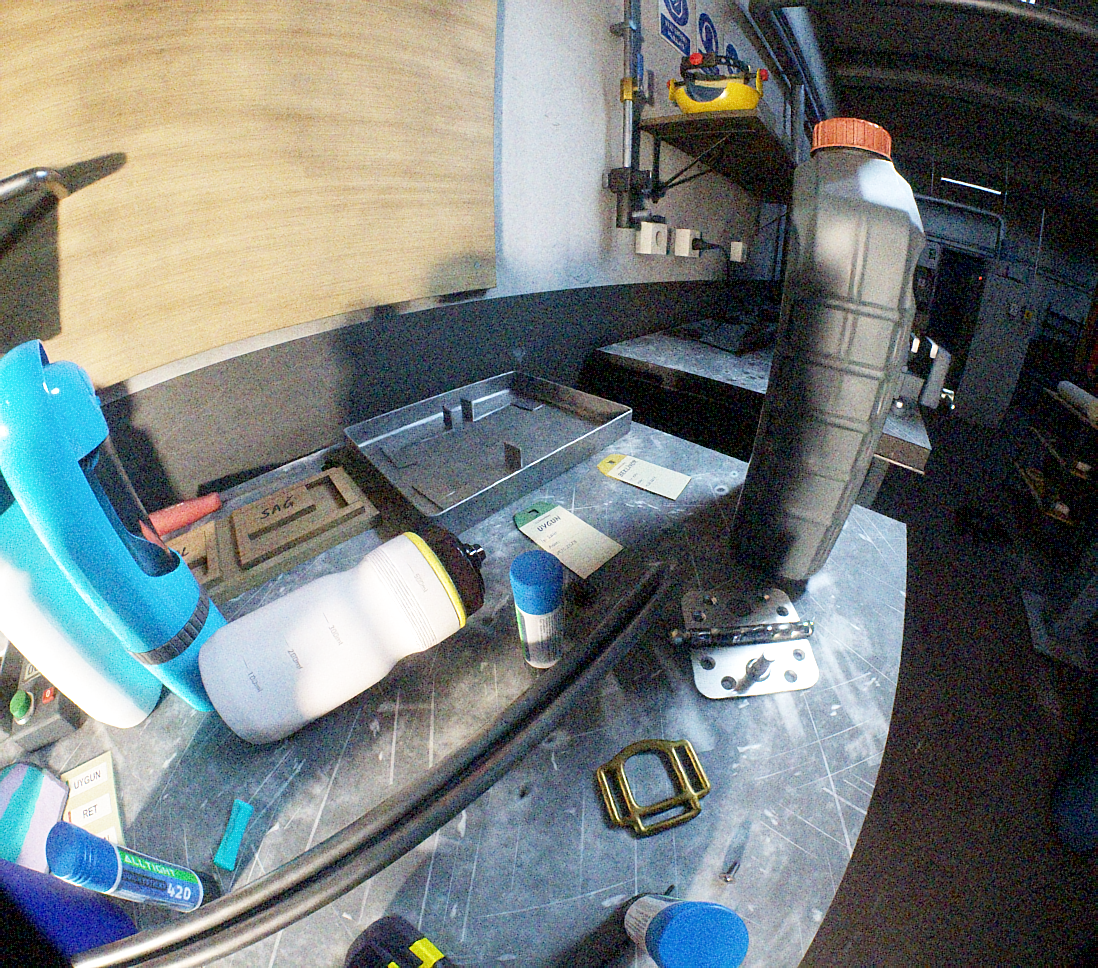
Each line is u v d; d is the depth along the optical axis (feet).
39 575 0.221
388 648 0.582
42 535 0.208
